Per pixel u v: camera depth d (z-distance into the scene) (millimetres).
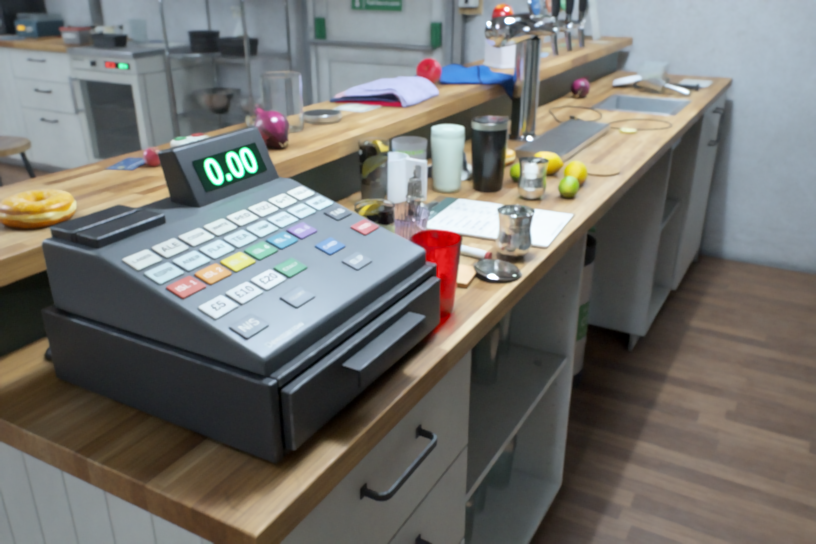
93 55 4530
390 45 4158
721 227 3741
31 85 5007
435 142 1672
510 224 1298
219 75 5056
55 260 873
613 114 2591
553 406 1925
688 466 2222
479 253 1331
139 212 925
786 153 3472
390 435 948
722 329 3043
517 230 1300
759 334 3002
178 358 807
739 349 2887
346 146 1555
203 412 819
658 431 2386
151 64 4498
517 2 3857
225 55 4425
